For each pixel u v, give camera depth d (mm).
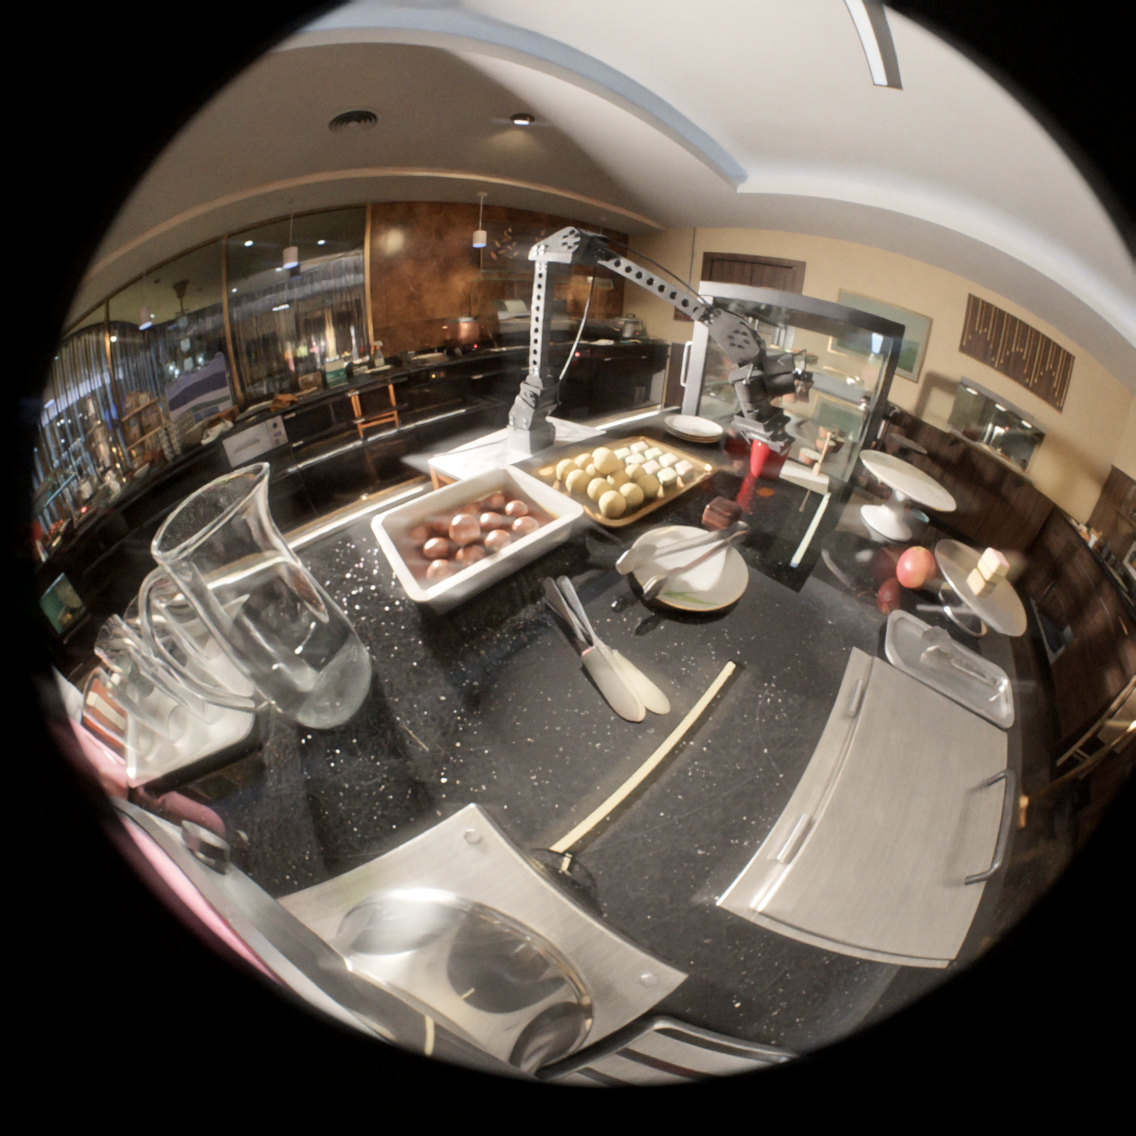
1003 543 1652
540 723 233
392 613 304
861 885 78
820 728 223
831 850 115
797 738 218
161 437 599
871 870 86
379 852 107
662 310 3536
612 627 325
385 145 677
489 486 485
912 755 163
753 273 2637
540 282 604
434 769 182
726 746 220
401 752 186
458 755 197
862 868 92
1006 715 148
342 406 1542
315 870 65
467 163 1181
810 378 544
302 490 1517
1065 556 857
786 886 100
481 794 173
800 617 340
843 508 566
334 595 306
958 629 294
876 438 2469
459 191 1582
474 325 2244
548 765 203
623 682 260
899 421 2235
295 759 140
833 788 162
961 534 2028
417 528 378
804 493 603
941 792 117
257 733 138
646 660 294
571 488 516
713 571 393
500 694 251
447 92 428
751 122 806
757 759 207
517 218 2281
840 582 390
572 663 286
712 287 732
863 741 191
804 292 2365
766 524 500
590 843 151
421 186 1318
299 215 922
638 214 2488
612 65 480
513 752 208
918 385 1972
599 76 569
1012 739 121
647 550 371
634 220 2641
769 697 257
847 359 2386
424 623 302
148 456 580
